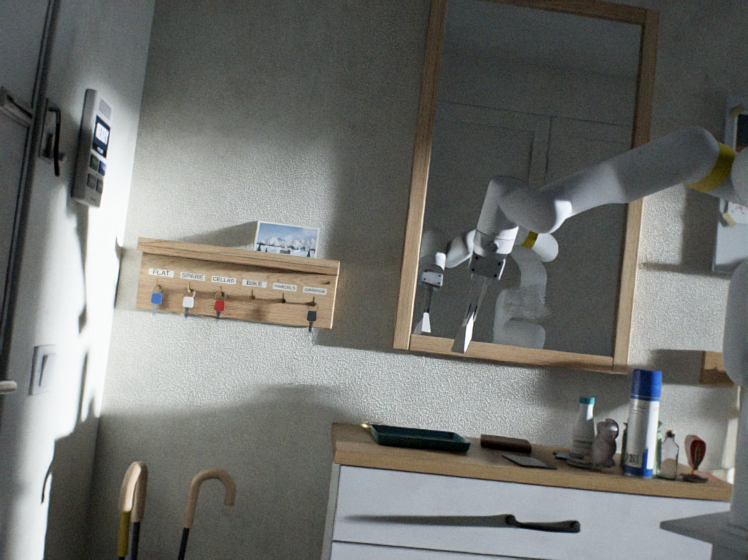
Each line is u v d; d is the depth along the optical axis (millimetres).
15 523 1236
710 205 1843
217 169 1746
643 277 1820
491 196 1337
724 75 1862
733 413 1762
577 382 1794
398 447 1483
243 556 1709
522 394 1781
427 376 1764
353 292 1759
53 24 1141
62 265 1340
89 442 1640
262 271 1728
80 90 1325
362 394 1749
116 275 1700
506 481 1413
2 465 1125
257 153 1756
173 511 1701
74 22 1251
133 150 1721
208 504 1708
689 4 1864
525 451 1599
